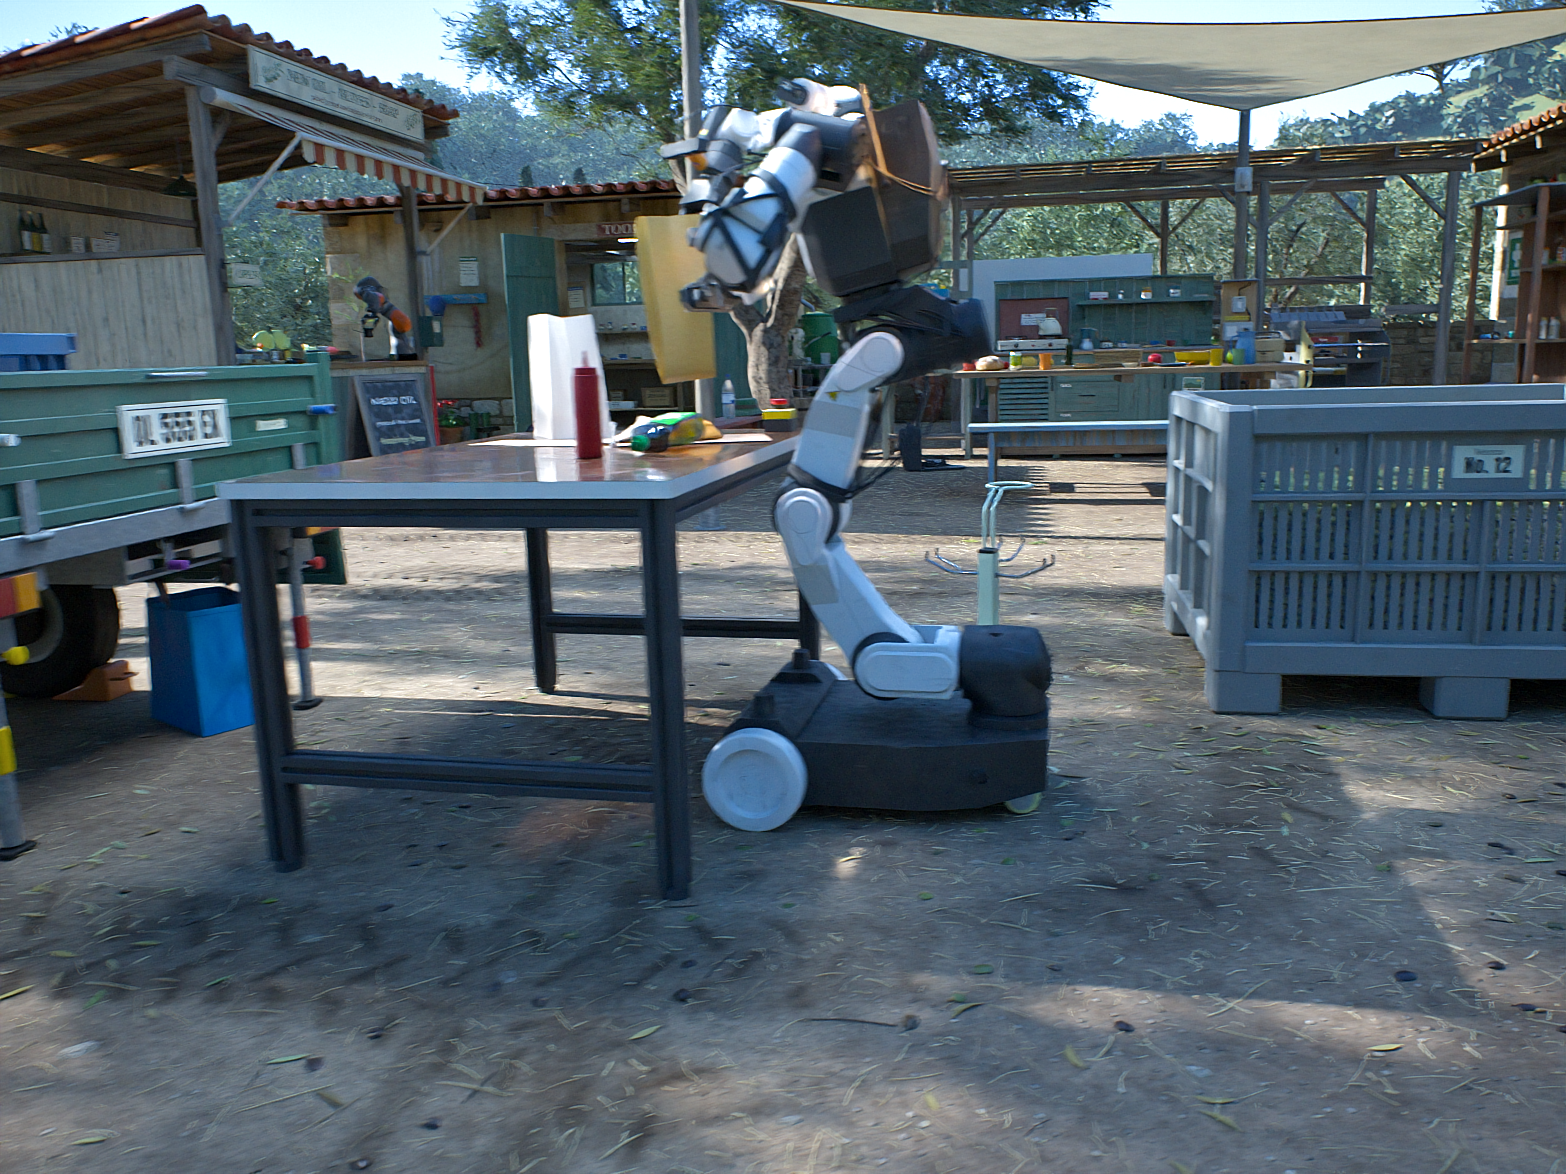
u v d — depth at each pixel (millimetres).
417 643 4034
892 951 1888
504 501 2007
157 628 3106
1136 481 8103
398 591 4959
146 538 2584
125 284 7847
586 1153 1433
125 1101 1557
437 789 2139
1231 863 2174
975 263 10465
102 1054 1665
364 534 6613
